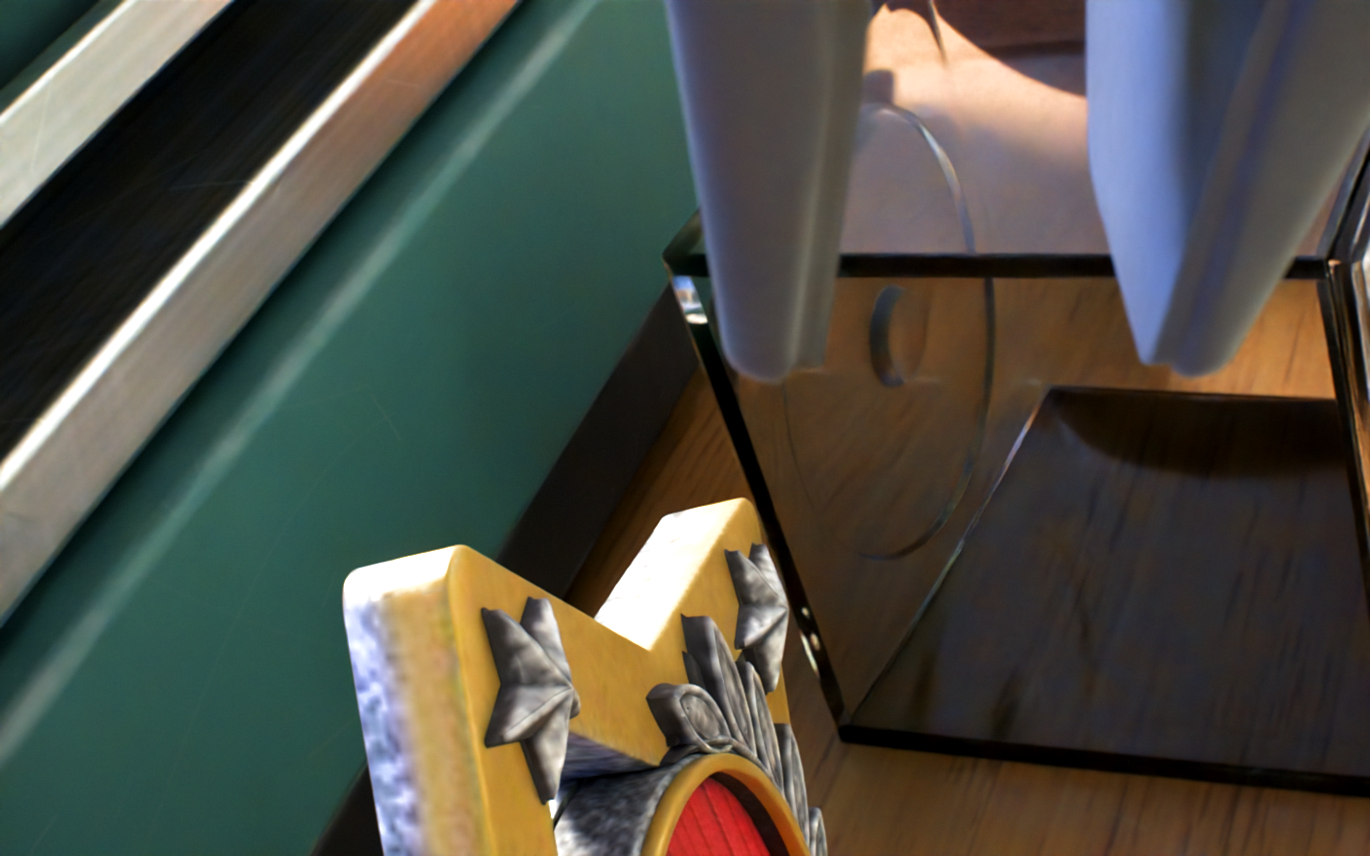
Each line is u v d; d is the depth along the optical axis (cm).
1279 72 6.3
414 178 28.3
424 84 29.1
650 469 35.1
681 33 6.2
